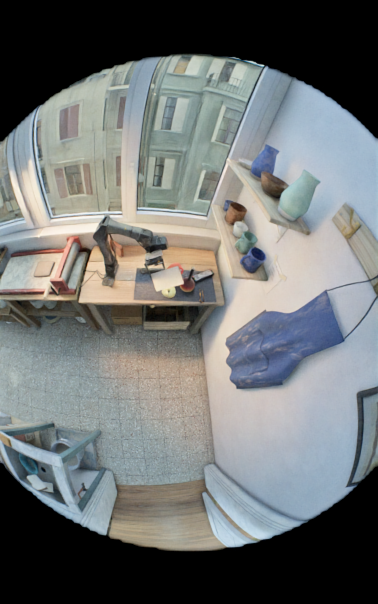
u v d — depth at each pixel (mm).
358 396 287
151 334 1761
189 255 1343
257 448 725
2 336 1261
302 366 557
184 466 1193
